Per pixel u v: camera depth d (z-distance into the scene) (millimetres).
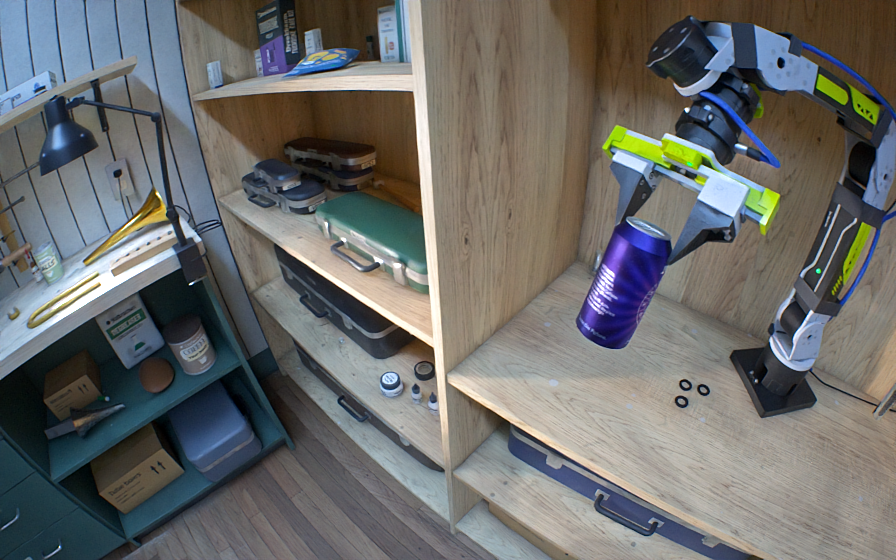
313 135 1323
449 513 951
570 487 708
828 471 328
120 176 876
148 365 949
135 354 995
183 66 918
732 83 256
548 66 487
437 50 341
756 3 335
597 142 668
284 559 964
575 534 631
